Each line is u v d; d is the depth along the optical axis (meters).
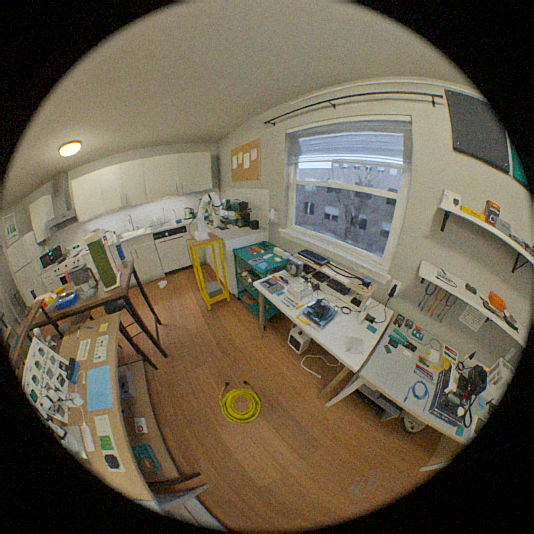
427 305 0.687
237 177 2.294
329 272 1.108
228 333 1.627
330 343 0.728
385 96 0.455
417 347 0.568
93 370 0.380
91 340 0.533
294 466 0.452
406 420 0.487
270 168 1.642
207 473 0.355
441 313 0.590
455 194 0.356
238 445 0.621
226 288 1.962
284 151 1.387
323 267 1.177
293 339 1.394
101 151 1.172
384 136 0.651
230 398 0.977
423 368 0.443
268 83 0.766
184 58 0.328
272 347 1.478
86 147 0.803
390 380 0.466
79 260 1.390
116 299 0.809
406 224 0.738
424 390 0.336
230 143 2.193
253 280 1.787
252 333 1.640
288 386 1.097
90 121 0.444
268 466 0.465
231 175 2.425
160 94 0.641
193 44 0.228
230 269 1.921
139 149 1.807
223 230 1.984
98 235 0.660
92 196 1.423
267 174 1.718
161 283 2.325
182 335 1.541
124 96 0.439
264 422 0.809
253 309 1.819
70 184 1.148
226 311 1.933
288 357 1.367
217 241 1.642
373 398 0.704
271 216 1.746
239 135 1.919
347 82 0.578
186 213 2.644
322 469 0.389
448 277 0.470
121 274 0.998
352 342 0.714
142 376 0.835
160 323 1.614
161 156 1.917
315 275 1.302
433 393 0.292
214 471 0.385
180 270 2.791
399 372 0.485
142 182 1.917
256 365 1.293
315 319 0.850
